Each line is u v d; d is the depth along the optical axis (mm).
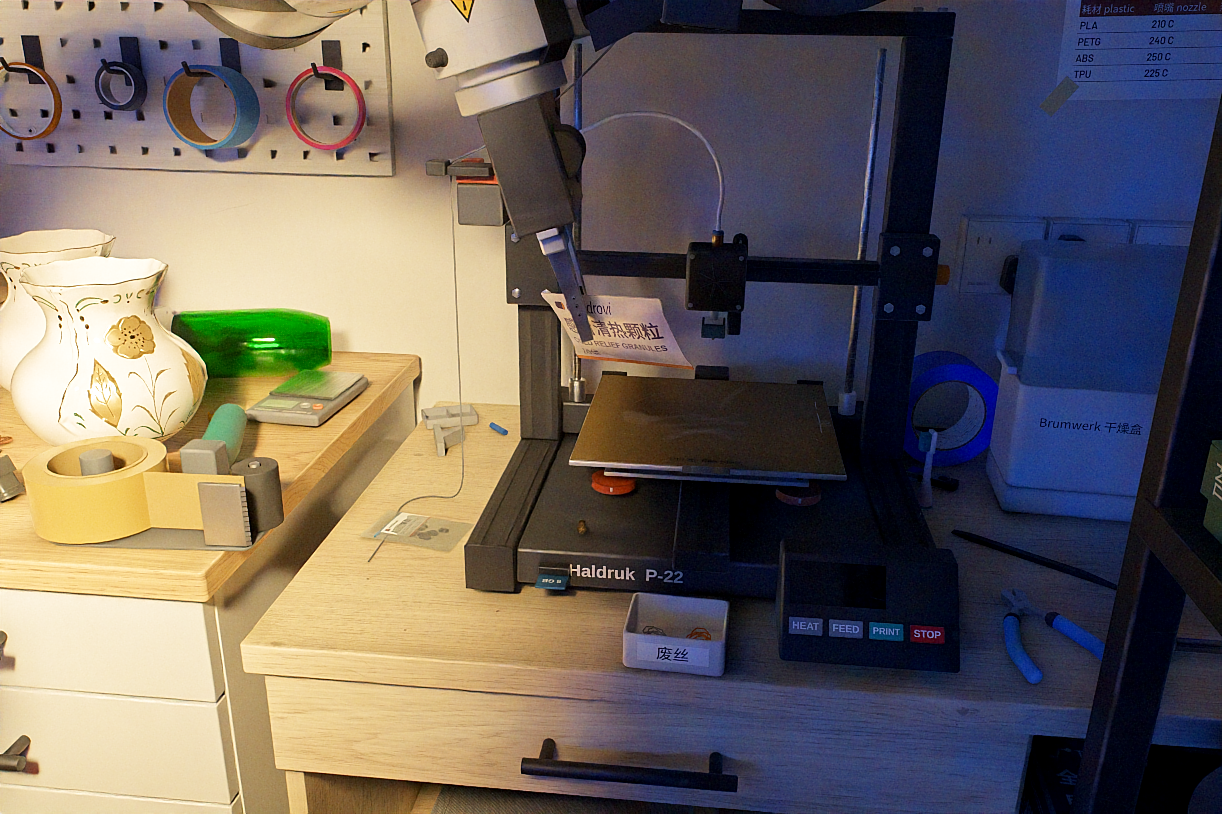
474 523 965
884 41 1101
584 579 826
